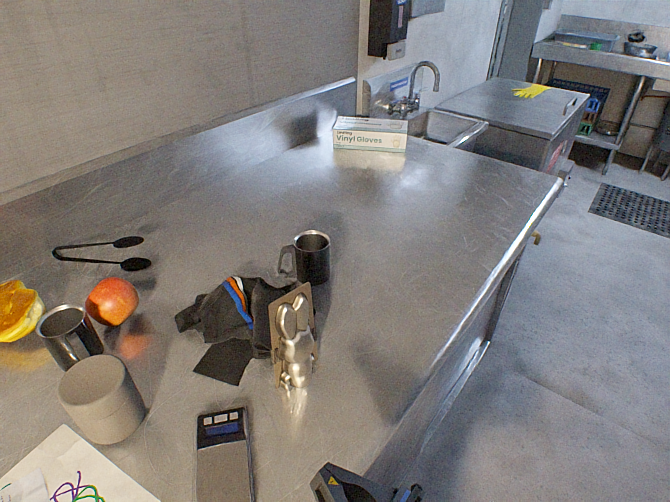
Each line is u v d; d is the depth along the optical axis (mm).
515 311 1989
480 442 1446
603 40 3029
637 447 1415
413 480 1339
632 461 1374
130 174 908
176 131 983
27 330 632
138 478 480
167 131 970
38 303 654
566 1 3370
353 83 1438
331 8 1244
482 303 753
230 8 972
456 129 1791
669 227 2621
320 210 997
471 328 1225
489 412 1544
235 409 540
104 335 666
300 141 1333
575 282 2167
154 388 585
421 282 781
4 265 764
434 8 1535
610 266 2281
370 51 1469
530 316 1961
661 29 3032
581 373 1686
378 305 730
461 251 863
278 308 504
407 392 585
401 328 685
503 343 1823
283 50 1159
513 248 876
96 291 637
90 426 472
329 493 333
